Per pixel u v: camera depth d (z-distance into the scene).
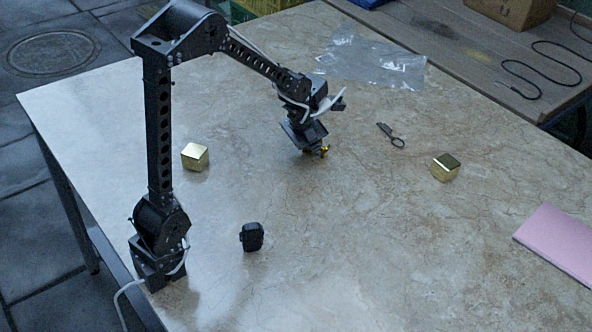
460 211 1.272
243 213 1.228
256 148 1.405
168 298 1.047
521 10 2.175
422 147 1.447
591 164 1.433
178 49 0.774
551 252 1.179
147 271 1.014
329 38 1.879
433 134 1.494
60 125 1.432
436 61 2.010
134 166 1.327
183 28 0.804
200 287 1.070
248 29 1.896
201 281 1.081
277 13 2.004
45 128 1.419
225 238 1.170
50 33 3.561
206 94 1.579
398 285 1.101
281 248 1.157
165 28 0.831
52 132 1.409
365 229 1.212
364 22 2.229
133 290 1.821
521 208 1.291
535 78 1.959
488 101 1.635
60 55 3.362
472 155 1.433
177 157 1.361
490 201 1.303
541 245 1.193
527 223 1.243
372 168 1.371
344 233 1.200
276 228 1.200
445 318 1.047
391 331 1.019
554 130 2.975
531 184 1.359
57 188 1.758
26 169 2.565
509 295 1.096
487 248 1.189
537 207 1.296
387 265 1.138
